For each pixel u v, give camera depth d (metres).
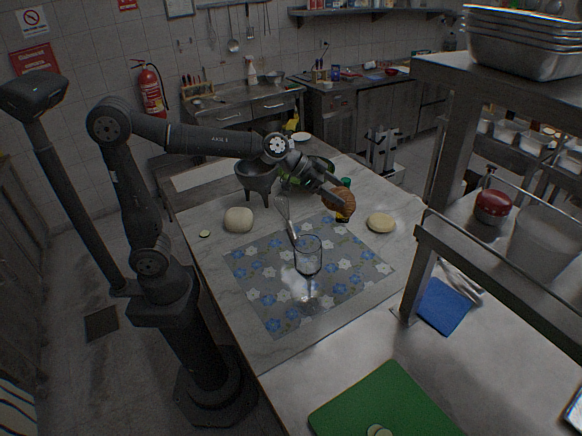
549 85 0.305
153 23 2.201
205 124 2.447
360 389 0.679
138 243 0.836
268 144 0.772
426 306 0.853
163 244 0.902
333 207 0.864
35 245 2.088
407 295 0.799
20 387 1.185
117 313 1.931
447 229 0.535
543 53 0.281
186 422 1.400
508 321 0.801
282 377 0.729
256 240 1.123
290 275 0.987
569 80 0.334
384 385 0.682
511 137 1.702
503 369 0.694
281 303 0.903
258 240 1.123
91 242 0.862
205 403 1.369
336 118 2.825
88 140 2.390
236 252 1.079
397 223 1.165
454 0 3.677
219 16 2.437
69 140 2.301
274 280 0.974
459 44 4.181
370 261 1.018
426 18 3.594
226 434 1.358
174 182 1.473
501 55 0.328
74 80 2.101
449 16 3.659
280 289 0.945
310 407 0.668
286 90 2.657
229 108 2.450
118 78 2.279
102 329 1.833
